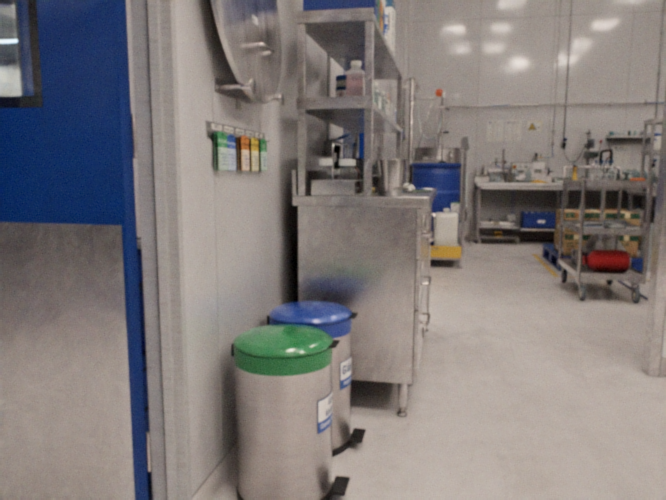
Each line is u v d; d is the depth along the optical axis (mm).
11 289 1527
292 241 2545
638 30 8080
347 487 1763
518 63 8432
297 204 2294
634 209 8097
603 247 5576
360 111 2311
